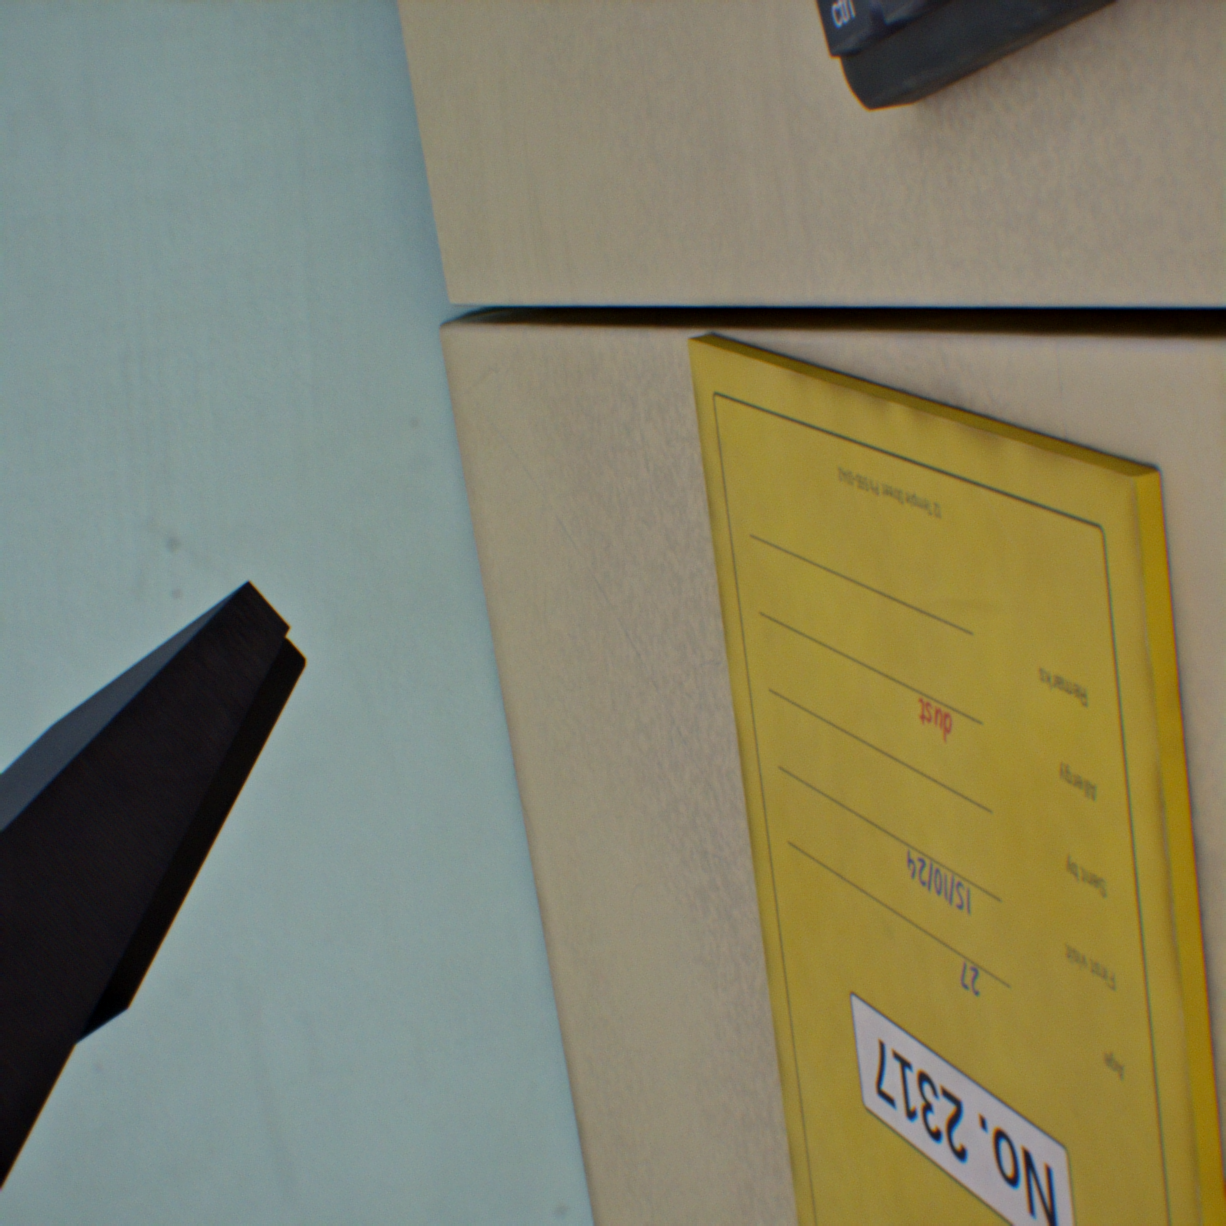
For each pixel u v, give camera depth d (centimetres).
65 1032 12.9
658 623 90.8
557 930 106.9
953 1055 75.2
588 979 104.6
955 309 75.1
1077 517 63.6
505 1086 109.1
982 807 70.8
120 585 103.4
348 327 105.2
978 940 72.5
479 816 108.0
